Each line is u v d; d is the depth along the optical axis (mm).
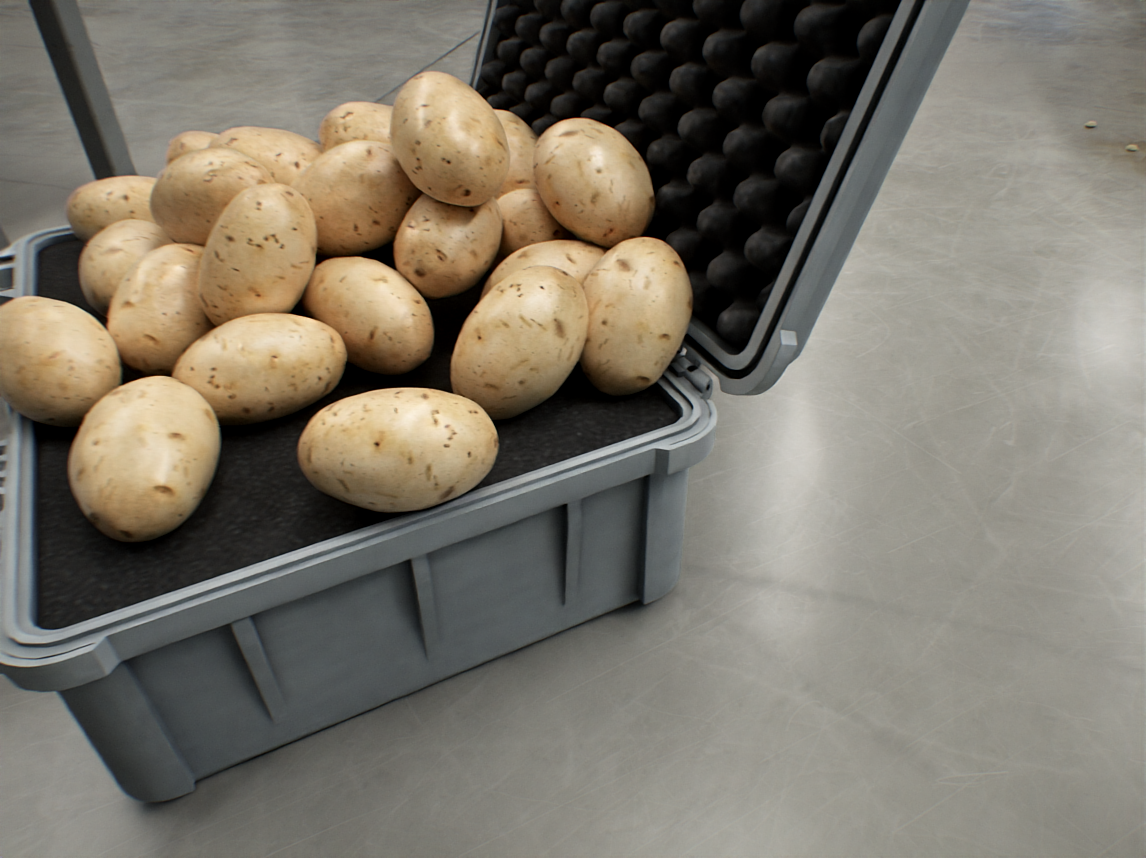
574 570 548
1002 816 488
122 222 630
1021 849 473
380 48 1839
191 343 559
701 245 572
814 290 491
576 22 695
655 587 592
